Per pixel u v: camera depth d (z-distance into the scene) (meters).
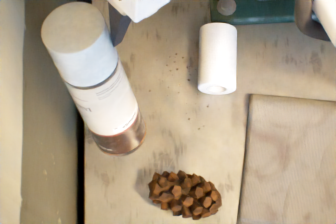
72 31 0.623
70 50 0.614
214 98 0.931
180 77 0.939
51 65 0.806
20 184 0.646
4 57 0.616
